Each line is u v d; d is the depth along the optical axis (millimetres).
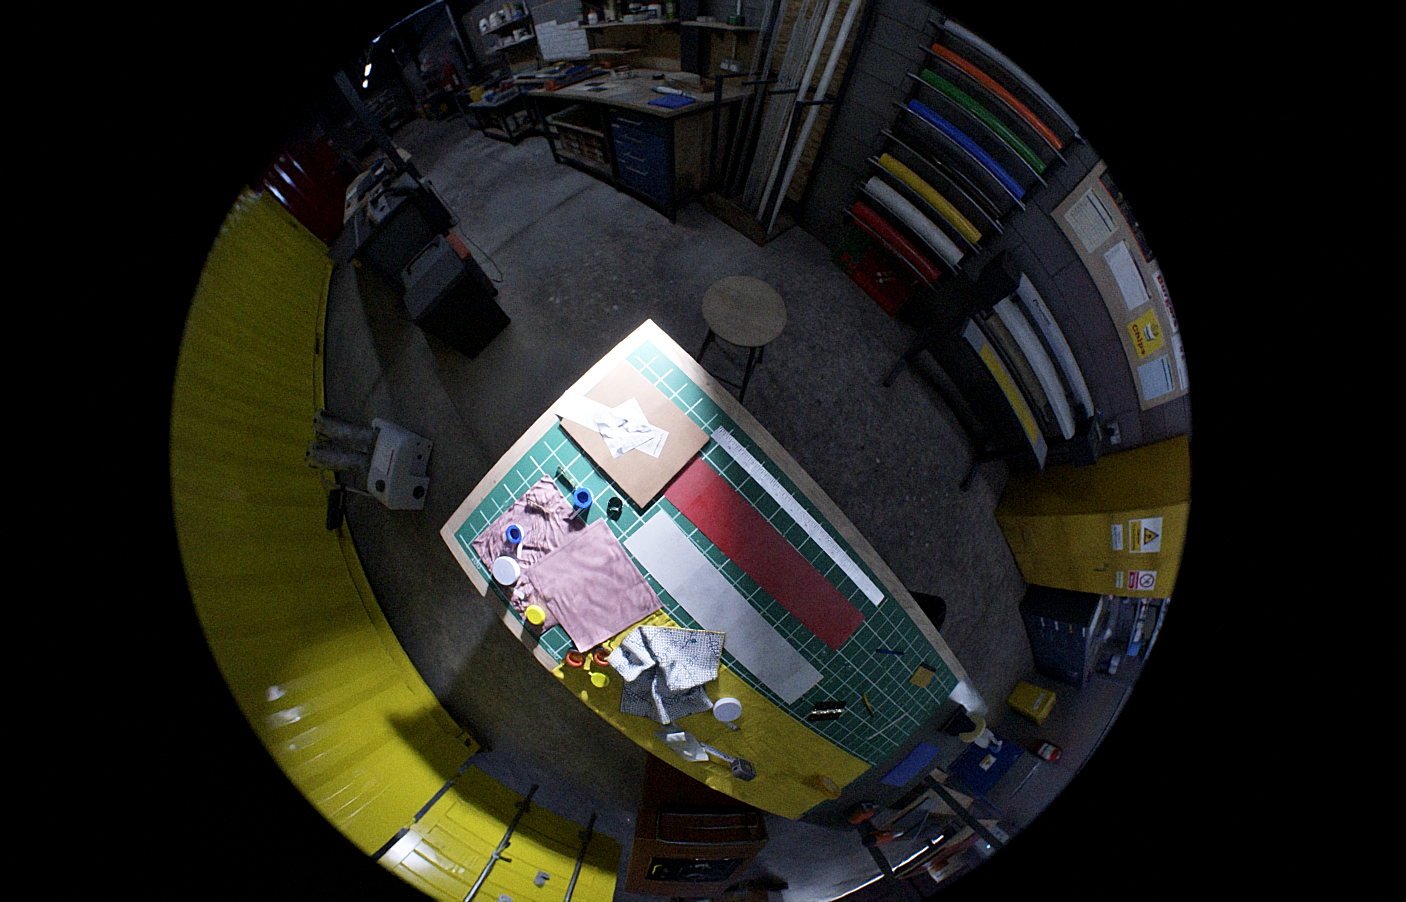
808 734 588
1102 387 523
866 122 797
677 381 728
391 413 1673
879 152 902
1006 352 1015
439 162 2237
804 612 647
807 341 1699
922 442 1608
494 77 1474
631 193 1902
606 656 629
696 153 1380
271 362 918
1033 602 1250
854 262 1659
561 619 648
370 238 931
